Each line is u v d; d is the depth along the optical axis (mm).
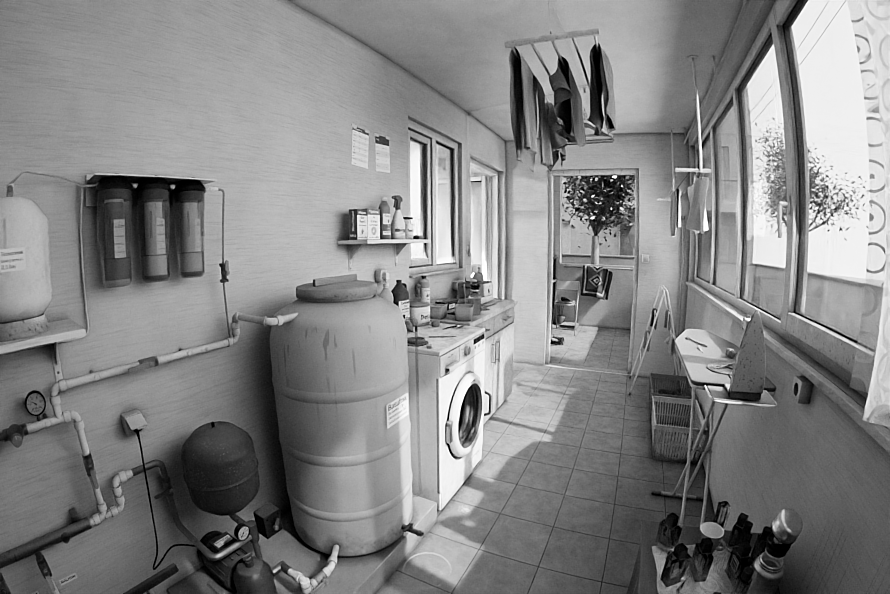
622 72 2283
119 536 989
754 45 1314
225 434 1169
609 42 1909
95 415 958
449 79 2619
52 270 825
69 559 803
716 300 2244
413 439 1968
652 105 2805
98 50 838
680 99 2573
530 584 1442
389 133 2354
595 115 1692
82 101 834
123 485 1030
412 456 1987
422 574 1527
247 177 1479
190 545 1147
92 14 782
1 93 588
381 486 1462
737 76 1669
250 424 1561
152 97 1055
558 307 6688
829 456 692
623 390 3585
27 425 701
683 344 1698
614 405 3253
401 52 2177
